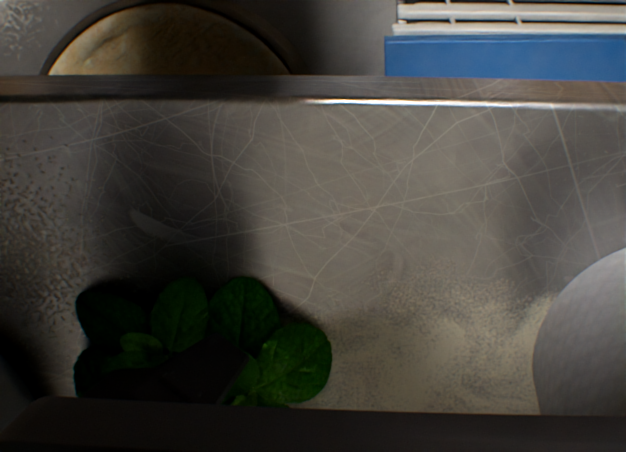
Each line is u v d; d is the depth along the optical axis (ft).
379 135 1.572
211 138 1.586
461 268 1.654
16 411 1.695
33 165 1.616
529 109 1.545
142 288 1.695
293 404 1.769
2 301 1.717
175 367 1.509
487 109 1.548
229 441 0.459
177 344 1.641
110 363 1.600
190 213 1.637
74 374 1.719
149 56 3.857
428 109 1.552
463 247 1.640
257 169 1.603
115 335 1.687
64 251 1.674
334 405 1.768
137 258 1.673
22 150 1.607
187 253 1.665
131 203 1.635
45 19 3.881
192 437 0.462
